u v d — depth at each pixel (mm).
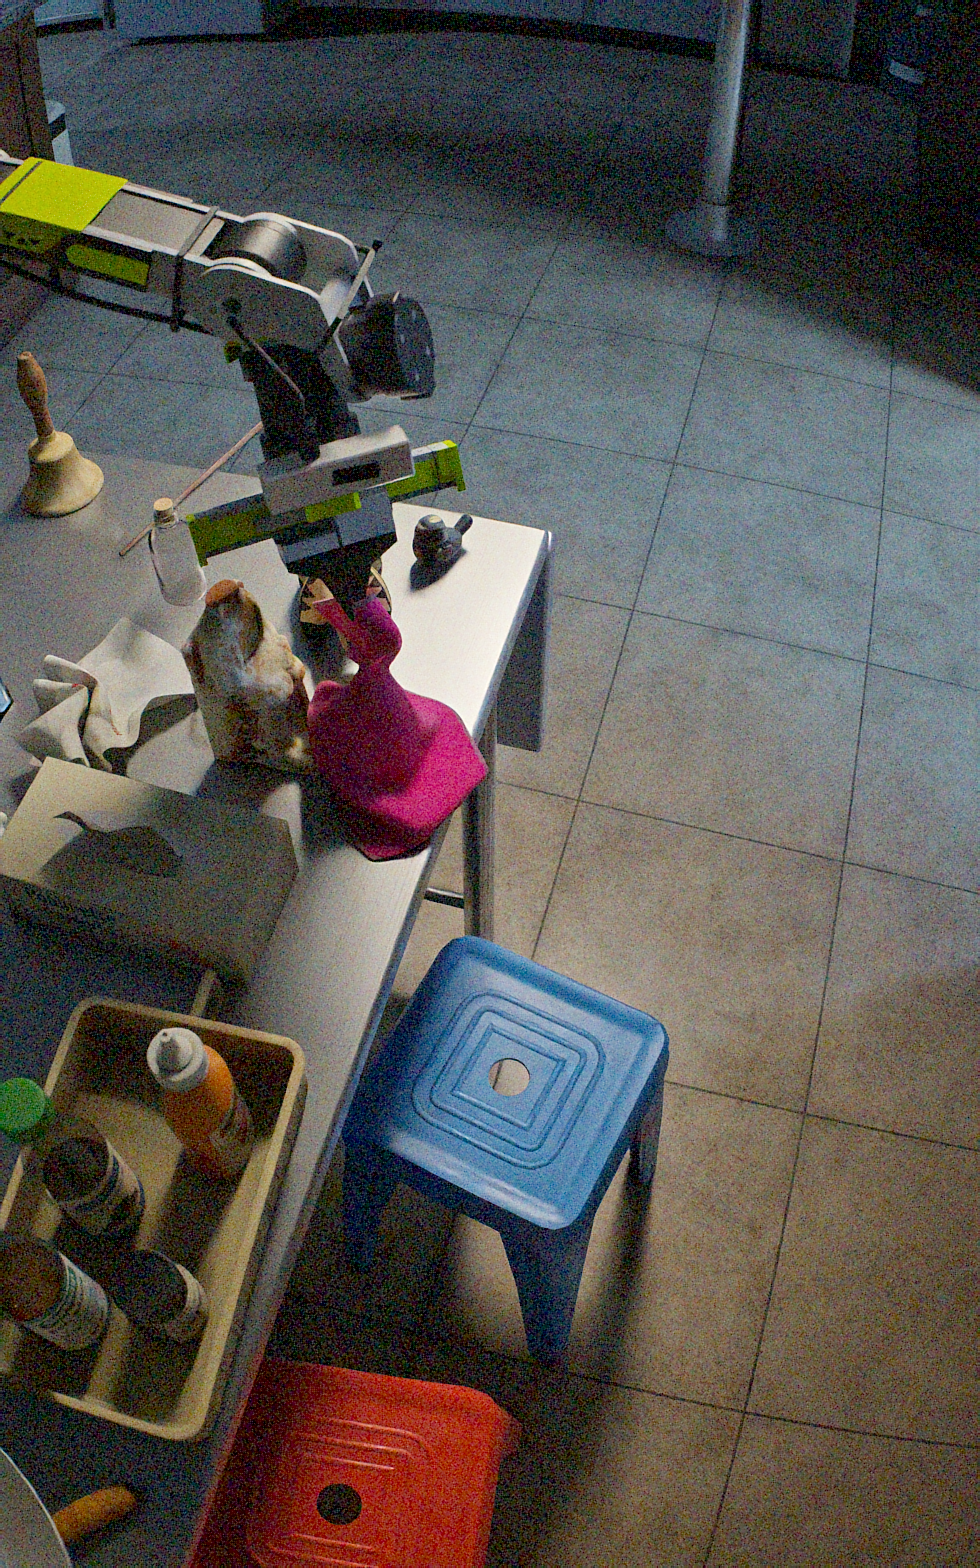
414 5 3534
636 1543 1241
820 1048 1602
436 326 2517
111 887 790
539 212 2817
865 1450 1296
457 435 2302
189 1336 668
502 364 2437
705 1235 1459
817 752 1880
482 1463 909
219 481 1112
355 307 728
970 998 1641
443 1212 1476
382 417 2334
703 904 1727
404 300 715
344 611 843
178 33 3595
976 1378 1339
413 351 729
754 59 3535
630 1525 1254
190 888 790
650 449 2285
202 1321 674
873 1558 1212
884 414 2374
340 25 3679
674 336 2507
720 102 2443
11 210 652
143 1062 785
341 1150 1520
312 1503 886
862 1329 1385
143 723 949
